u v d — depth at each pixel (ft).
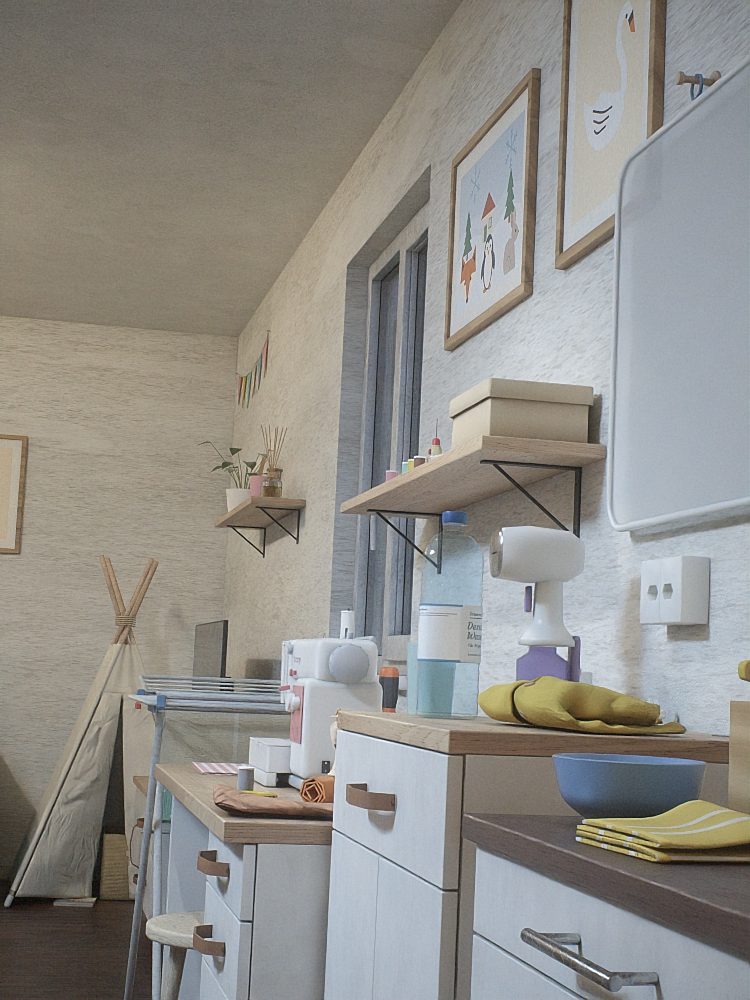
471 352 10.602
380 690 9.133
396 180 13.333
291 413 18.094
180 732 13.393
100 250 19.009
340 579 15.014
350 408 15.192
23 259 19.613
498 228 10.037
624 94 7.944
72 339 23.125
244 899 7.194
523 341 9.460
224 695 12.676
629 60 7.907
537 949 4.060
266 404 20.172
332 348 15.779
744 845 4.205
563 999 4.242
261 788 9.247
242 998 7.150
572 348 8.569
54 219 17.758
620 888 3.795
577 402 8.017
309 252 17.611
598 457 7.932
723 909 3.243
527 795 5.418
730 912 3.210
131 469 23.131
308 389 17.043
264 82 13.300
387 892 6.090
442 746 5.444
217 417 23.475
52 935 17.888
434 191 11.959
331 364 15.773
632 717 5.670
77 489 22.937
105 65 13.087
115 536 22.990
